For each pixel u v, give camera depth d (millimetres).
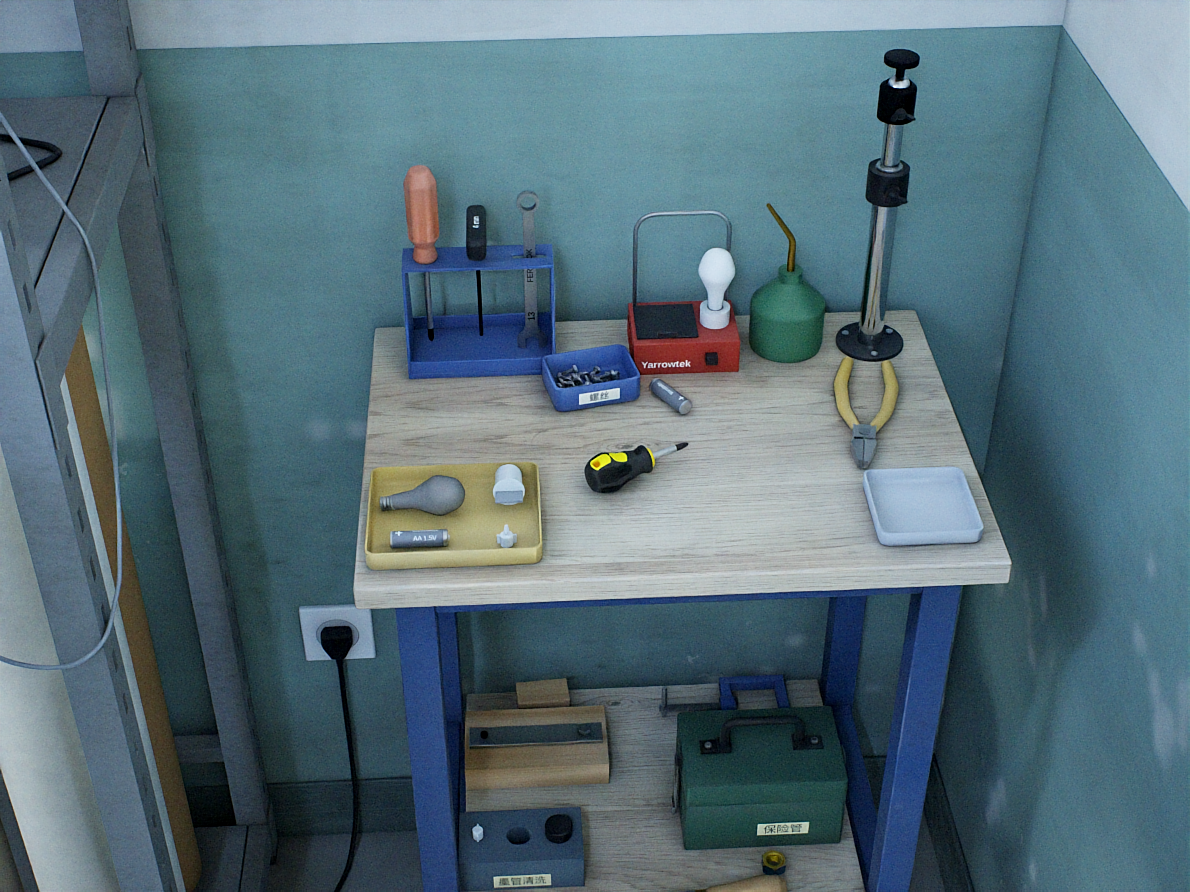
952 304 1778
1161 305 1372
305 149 1628
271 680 2054
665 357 1651
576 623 2025
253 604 1977
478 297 1652
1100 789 1563
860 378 1657
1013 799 1847
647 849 1823
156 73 1573
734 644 2061
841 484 1524
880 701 2136
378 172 1647
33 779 1533
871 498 1483
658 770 1913
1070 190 1585
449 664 1938
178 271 1702
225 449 1839
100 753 1421
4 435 1218
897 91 1525
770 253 1728
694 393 1637
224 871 2075
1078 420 1586
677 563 1439
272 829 2162
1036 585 1736
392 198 1665
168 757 1924
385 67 1582
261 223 1674
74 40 1550
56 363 1233
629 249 1716
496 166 1651
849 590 1488
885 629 2060
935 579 1445
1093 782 1581
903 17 1582
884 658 2090
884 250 1627
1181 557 1350
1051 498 1676
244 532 1911
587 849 1824
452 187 1662
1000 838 1904
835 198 1694
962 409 1863
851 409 1599
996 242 1735
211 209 1662
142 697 1842
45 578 1301
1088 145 1531
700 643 2057
